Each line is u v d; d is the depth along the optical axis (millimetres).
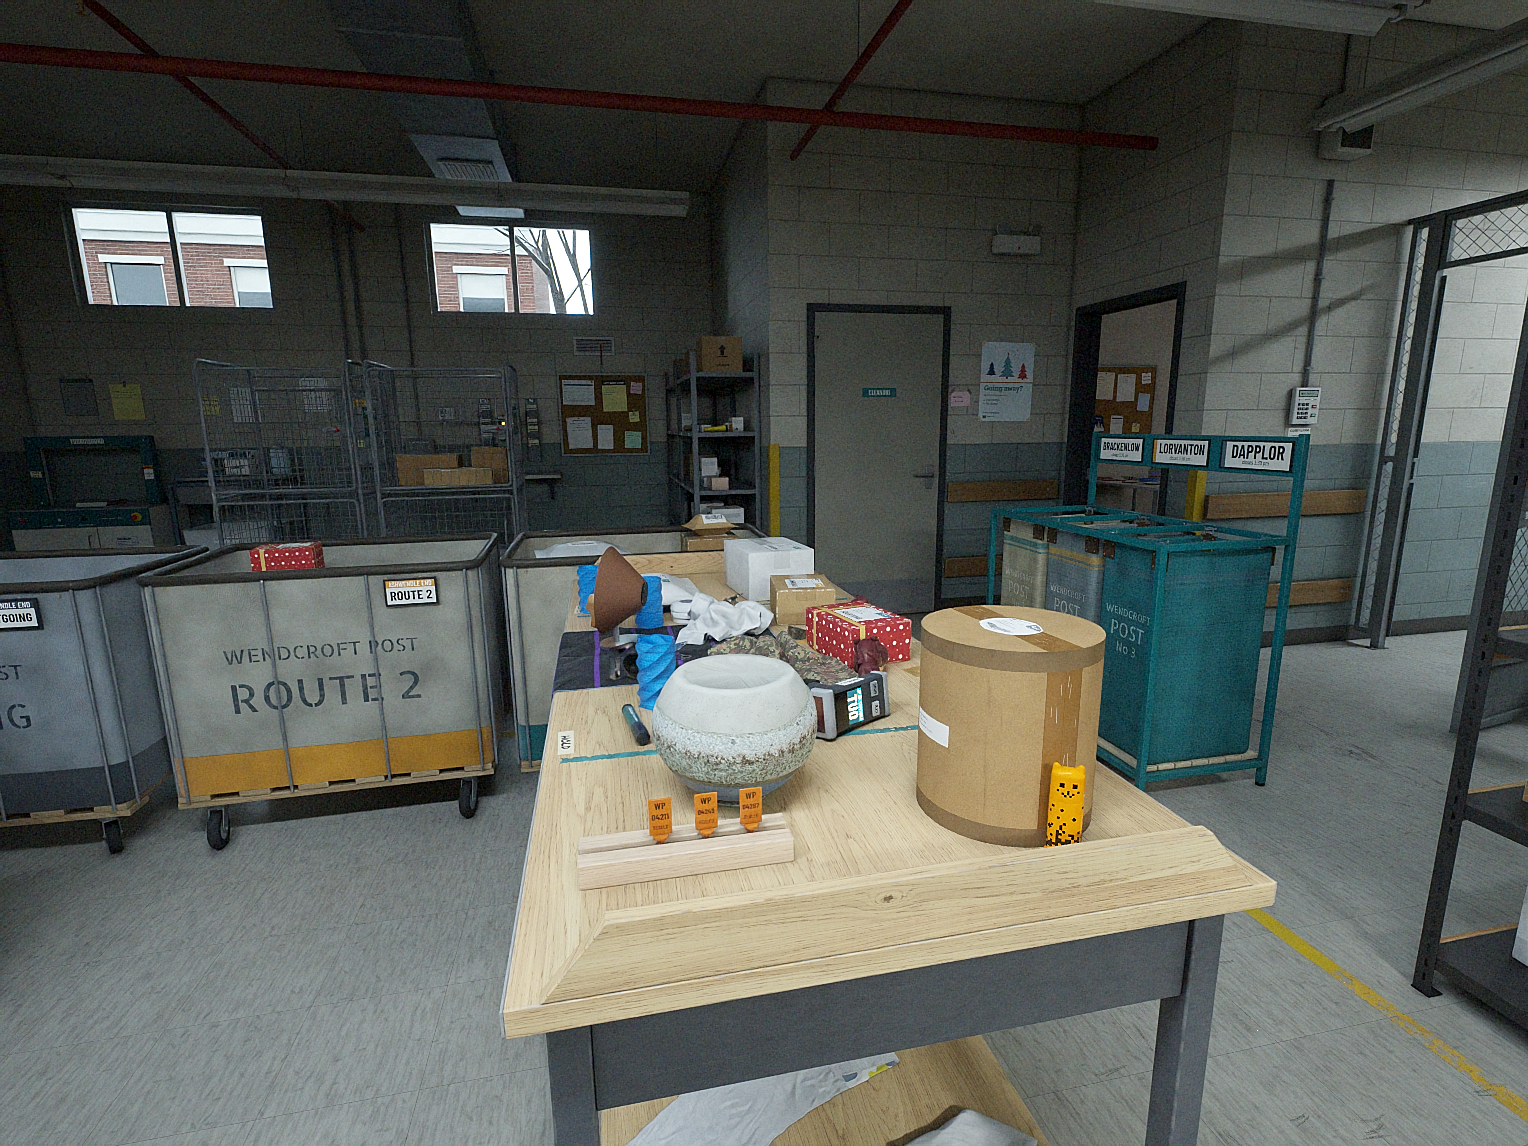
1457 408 4496
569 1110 711
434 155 4751
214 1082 1586
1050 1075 1581
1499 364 4502
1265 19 2753
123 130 5221
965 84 4647
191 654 2331
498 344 6619
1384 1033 1680
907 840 902
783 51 4211
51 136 5313
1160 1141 915
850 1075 1323
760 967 694
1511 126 4202
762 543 2257
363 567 2396
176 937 2040
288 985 1860
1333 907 2114
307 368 4300
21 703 2252
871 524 5194
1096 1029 1699
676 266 6817
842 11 3808
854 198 4760
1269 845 2425
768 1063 760
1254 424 4207
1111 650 2886
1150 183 4418
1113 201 4736
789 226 4707
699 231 6803
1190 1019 866
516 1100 1536
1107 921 772
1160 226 4359
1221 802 2700
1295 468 2598
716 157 5872
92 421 6073
